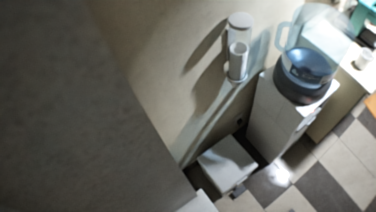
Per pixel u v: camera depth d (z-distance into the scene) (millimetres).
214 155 1424
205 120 1280
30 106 174
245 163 1375
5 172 201
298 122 1063
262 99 1260
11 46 129
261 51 1095
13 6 112
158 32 638
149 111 894
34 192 258
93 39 172
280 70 1026
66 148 242
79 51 171
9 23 118
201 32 745
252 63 1128
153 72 748
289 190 1611
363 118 1813
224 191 1307
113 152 310
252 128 1623
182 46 741
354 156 1656
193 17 674
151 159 402
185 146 1382
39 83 166
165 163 456
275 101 1150
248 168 1357
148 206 629
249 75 1207
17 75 147
